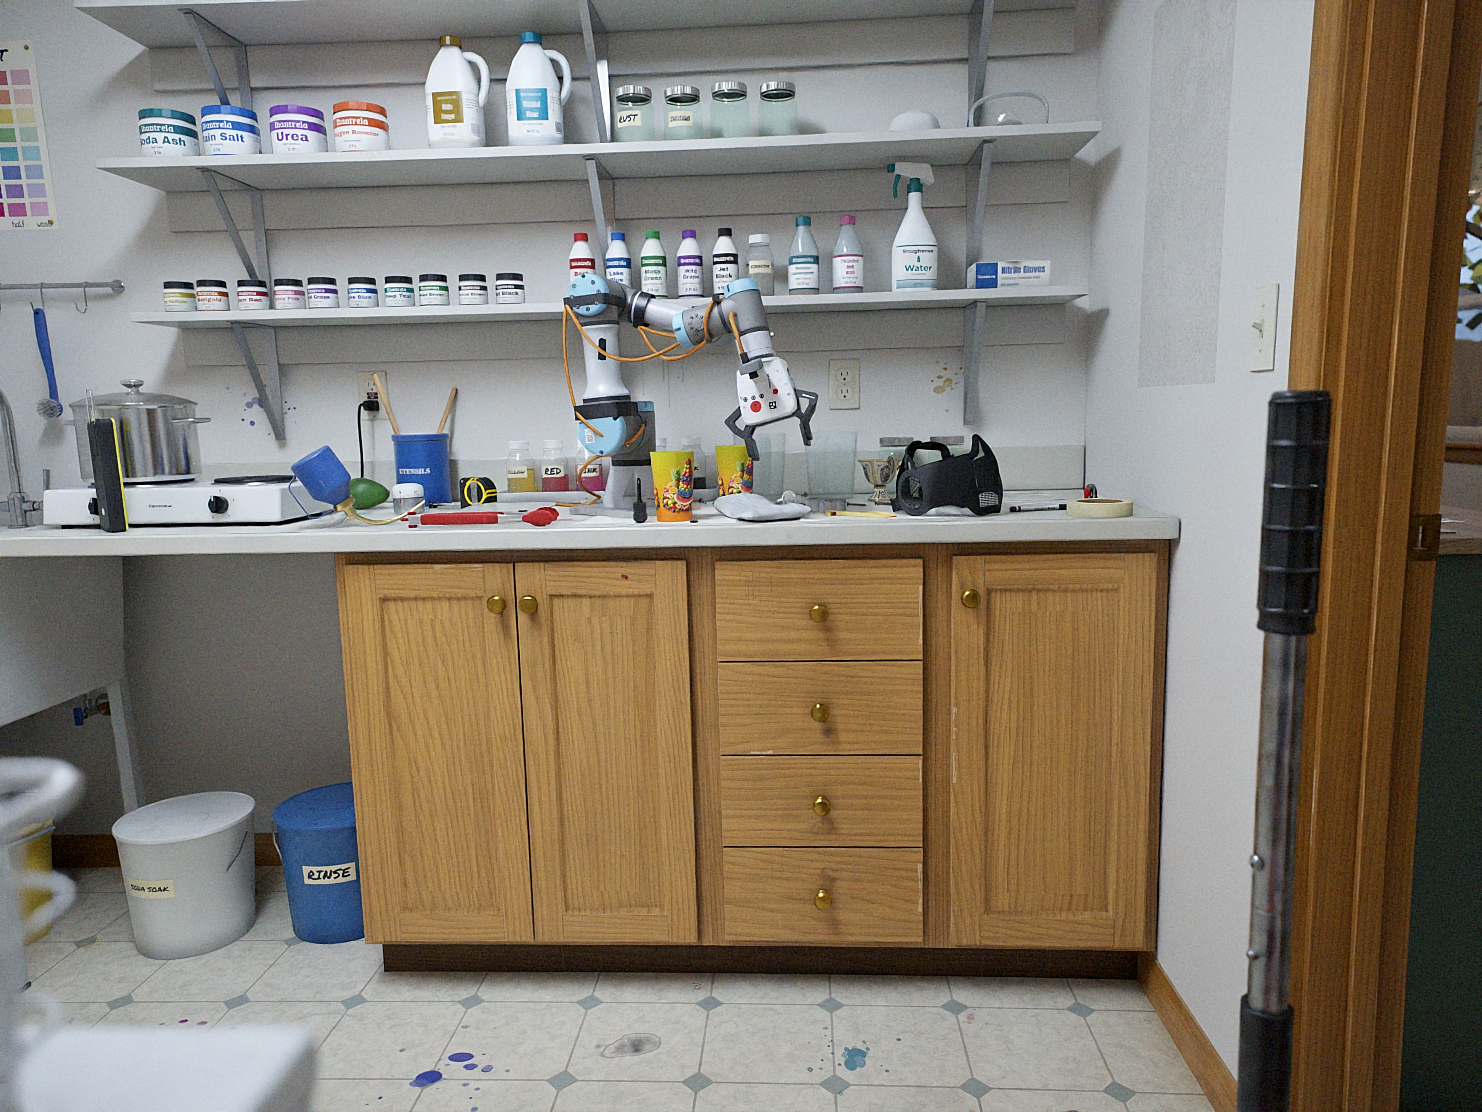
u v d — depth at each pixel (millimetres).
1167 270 1820
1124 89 2052
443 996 2016
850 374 2355
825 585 1839
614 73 2276
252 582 2526
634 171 2246
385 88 2330
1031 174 2256
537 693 1902
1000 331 2310
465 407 2429
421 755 1936
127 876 2174
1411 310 1248
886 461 2142
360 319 2269
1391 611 1303
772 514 1834
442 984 2058
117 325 2449
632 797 1923
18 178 2409
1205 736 1677
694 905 1947
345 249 2390
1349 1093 1403
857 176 2278
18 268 2443
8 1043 274
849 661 1861
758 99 2285
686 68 2266
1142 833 1873
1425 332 1261
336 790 2380
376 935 1996
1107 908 1907
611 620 1874
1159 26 1857
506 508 2035
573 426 2420
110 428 1897
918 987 2004
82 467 2042
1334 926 1381
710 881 1960
